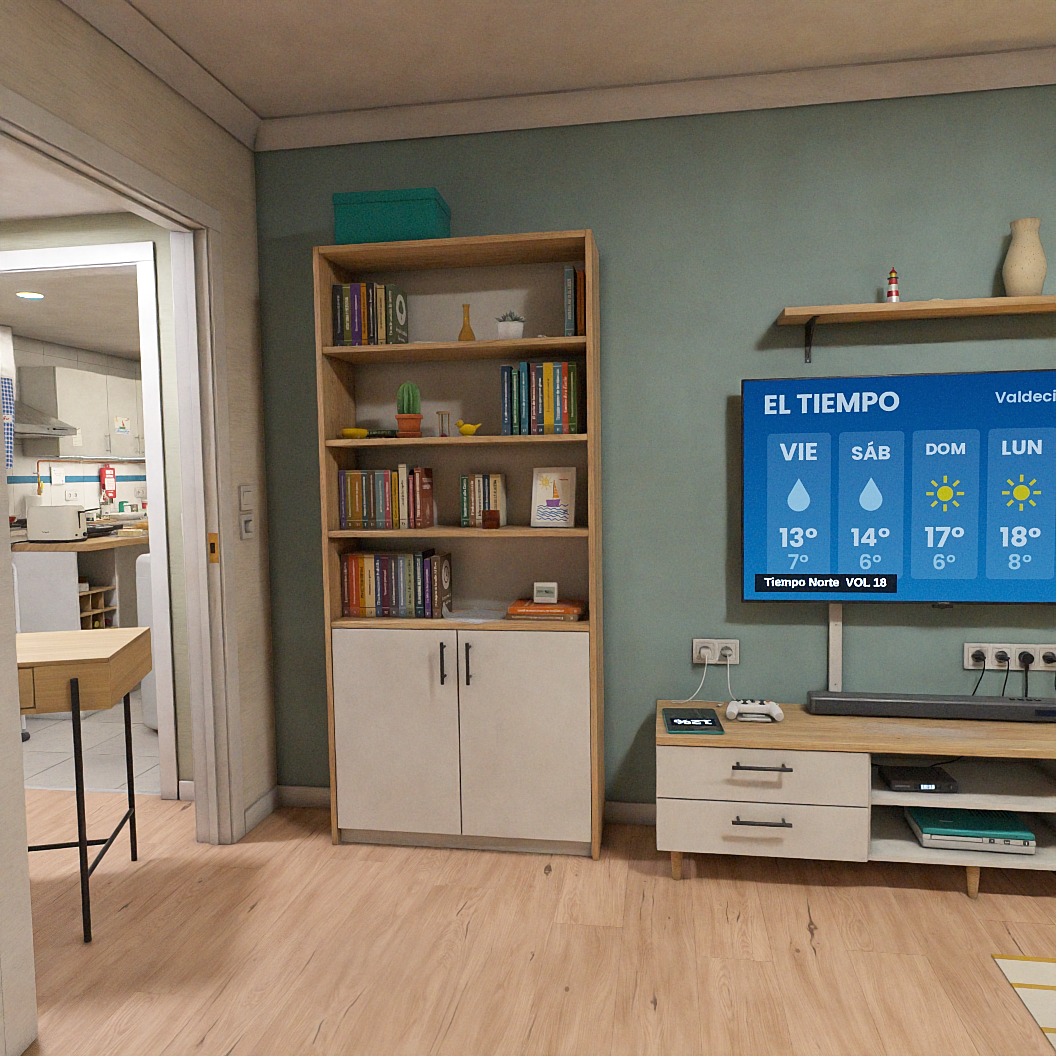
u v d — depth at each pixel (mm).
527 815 2666
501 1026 1852
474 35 2372
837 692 2646
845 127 2658
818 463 2645
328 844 2785
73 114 2071
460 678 2672
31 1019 1810
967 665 2698
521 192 2838
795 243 2706
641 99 2724
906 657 2735
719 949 2137
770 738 2394
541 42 2417
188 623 2775
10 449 4156
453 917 2312
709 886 2462
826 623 2769
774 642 2801
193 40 2375
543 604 2743
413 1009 1916
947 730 2439
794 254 2709
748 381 2663
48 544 4243
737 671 2827
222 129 2771
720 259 2747
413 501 2761
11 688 1760
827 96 2651
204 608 2742
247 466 2924
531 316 2840
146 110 2364
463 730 2682
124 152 2266
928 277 2648
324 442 2692
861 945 2144
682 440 2806
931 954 2100
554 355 2812
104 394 7057
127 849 2772
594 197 2800
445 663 2677
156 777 3439
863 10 2276
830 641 2750
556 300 2823
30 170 2656
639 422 2825
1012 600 2579
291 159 2961
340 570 2817
